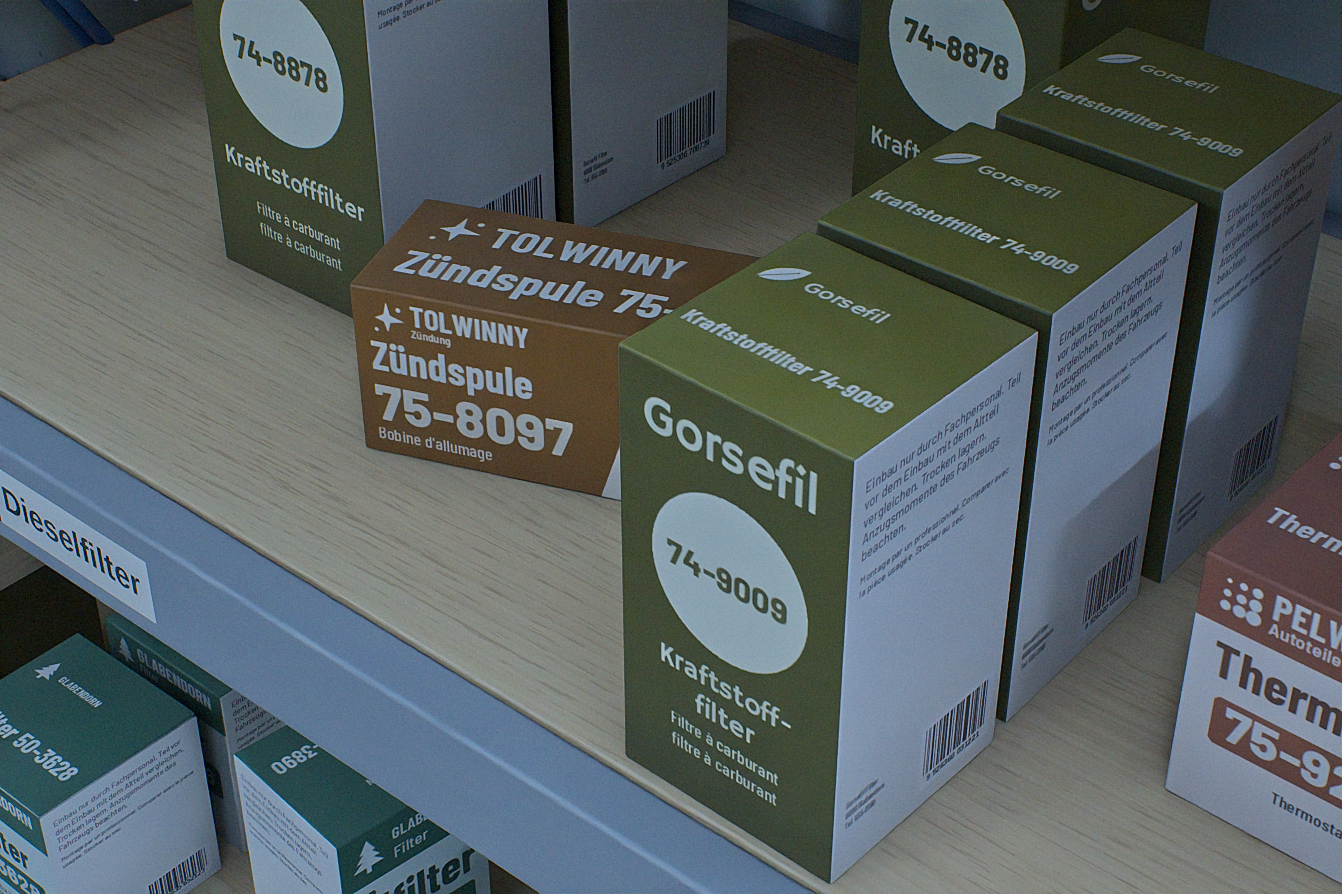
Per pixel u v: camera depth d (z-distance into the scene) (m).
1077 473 0.620
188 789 1.025
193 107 0.964
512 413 0.730
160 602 0.735
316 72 0.772
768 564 0.556
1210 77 0.676
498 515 0.731
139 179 0.912
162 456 0.757
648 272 0.728
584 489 0.738
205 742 1.047
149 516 0.732
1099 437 0.623
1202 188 0.624
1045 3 0.754
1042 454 0.596
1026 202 0.614
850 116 0.957
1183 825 0.617
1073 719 0.652
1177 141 0.643
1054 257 0.591
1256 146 0.640
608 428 0.720
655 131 0.886
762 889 0.600
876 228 0.603
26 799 0.963
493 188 0.829
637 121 0.875
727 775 0.608
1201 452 0.685
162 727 1.000
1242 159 0.634
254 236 0.842
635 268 0.730
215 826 1.082
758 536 0.553
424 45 0.770
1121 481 0.648
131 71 0.992
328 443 0.763
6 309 0.832
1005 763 0.637
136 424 0.772
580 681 0.665
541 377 0.718
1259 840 0.613
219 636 0.718
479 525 0.726
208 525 0.728
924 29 0.799
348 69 0.760
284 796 0.930
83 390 0.789
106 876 1.005
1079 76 0.676
